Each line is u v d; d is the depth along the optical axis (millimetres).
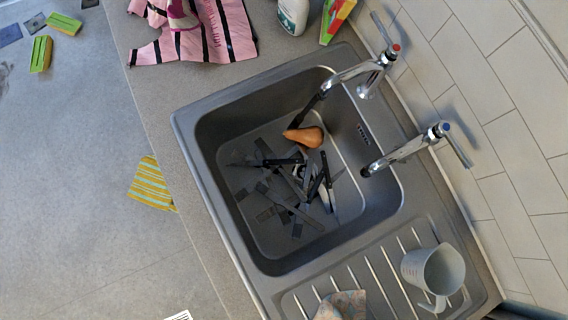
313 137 913
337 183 953
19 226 1437
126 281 1431
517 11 383
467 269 685
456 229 705
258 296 639
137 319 1391
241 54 762
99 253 1450
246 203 918
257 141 960
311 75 816
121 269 1443
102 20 1764
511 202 553
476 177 628
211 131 828
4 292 1353
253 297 637
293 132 918
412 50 648
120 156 1577
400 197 728
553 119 402
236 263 651
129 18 775
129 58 742
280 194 932
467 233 708
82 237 1460
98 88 1656
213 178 694
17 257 1399
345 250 676
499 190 574
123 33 763
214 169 800
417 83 687
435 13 533
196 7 792
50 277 1393
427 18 559
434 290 596
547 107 404
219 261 653
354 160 904
